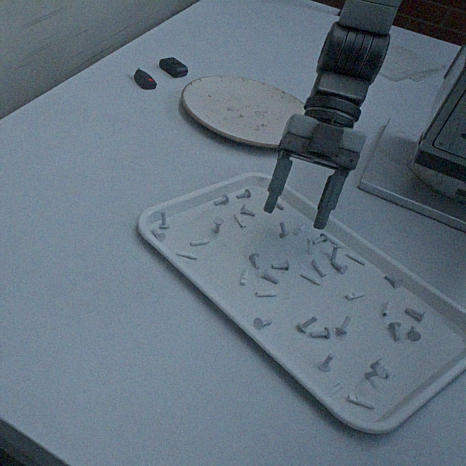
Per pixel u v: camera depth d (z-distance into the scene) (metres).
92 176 0.971
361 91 0.765
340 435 0.652
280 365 0.717
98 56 1.530
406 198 1.005
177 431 0.631
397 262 0.865
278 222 0.933
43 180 0.946
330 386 0.699
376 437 0.656
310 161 0.810
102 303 0.759
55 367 0.674
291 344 0.741
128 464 0.596
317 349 0.740
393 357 0.746
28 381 0.656
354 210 0.989
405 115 1.292
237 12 1.670
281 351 0.731
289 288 0.820
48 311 0.737
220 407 0.661
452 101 0.919
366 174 1.048
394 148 1.135
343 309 0.801
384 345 0.760
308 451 0.632
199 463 0.606
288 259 0.867
